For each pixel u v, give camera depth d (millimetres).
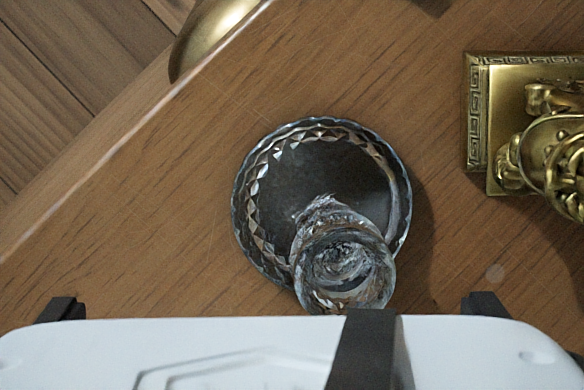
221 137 445
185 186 449
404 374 154
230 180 449
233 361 160
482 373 156
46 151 1369
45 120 1360
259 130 445
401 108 446
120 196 448
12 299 456
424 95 445
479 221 459
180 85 439
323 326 178
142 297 459
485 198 457
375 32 438
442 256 462
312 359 161
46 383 153
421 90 445
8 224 895
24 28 1331
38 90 1350
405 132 448
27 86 1348
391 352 153
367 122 447
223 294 460
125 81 1354
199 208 451
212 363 159
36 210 749
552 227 462
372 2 435
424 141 450
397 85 444
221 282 459
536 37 442
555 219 461
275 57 438
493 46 442
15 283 454
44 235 450
